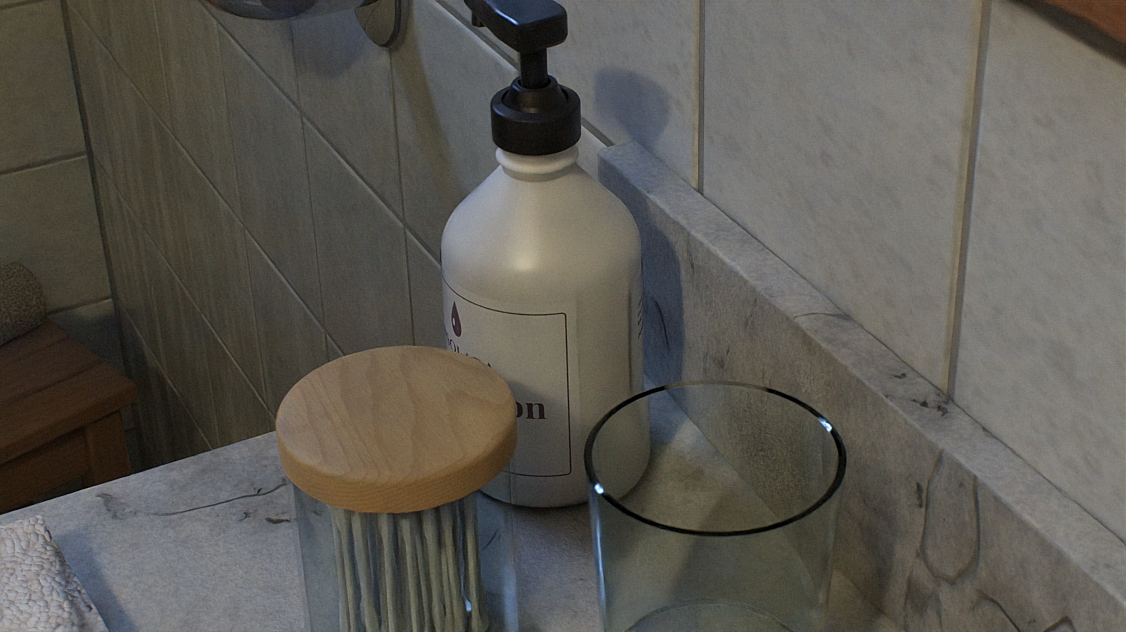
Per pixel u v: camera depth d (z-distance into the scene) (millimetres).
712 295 717
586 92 813
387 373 628
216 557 703
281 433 603
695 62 721
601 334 684
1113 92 518
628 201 760
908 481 628
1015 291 581
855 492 661
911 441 620
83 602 658
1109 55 516
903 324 641
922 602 640
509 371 686
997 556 593
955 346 619
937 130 594
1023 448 598
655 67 750
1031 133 554
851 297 666
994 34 557
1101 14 480
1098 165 531
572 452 704
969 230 594
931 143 598
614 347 692
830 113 646
